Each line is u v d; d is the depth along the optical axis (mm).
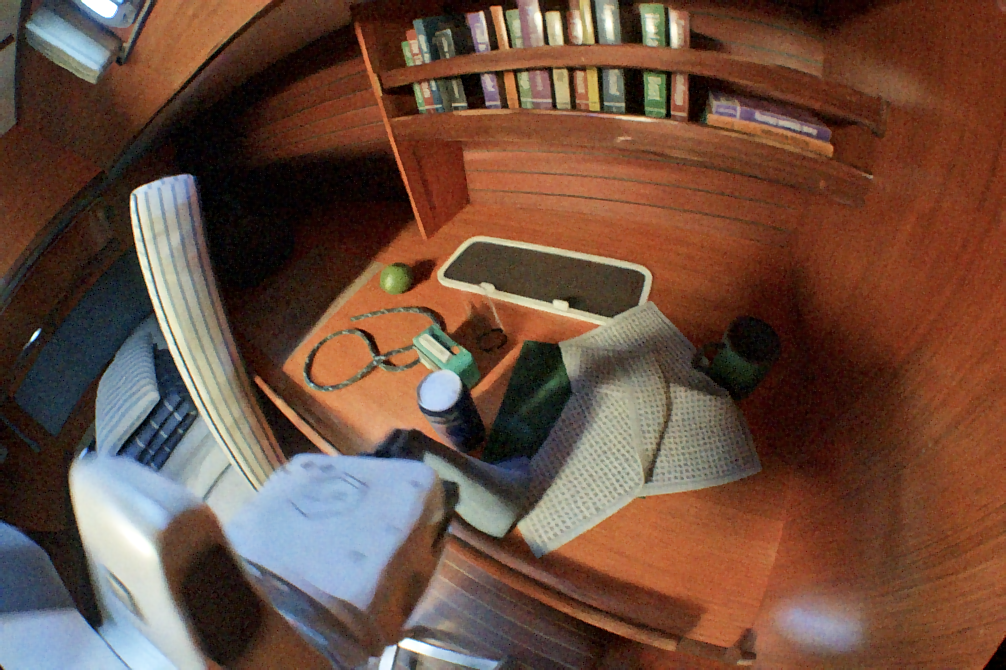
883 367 181
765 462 327
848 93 196
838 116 310
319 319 679
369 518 125
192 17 247
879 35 135
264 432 568
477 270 692
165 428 764
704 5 392
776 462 321
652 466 367
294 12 352
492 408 474
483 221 832
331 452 414
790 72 232
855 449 189
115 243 1087
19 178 310
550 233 748
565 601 253
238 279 762
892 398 155
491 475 310
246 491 683
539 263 675
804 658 92
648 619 242
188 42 295
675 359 467
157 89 392
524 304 604
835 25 240
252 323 720
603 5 322
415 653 751
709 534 291
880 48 144
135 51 275
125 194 1140
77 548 485
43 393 749
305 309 714
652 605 253
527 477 363
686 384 435
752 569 243
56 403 834
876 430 166
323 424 495
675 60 307
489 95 503
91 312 1060
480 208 883
